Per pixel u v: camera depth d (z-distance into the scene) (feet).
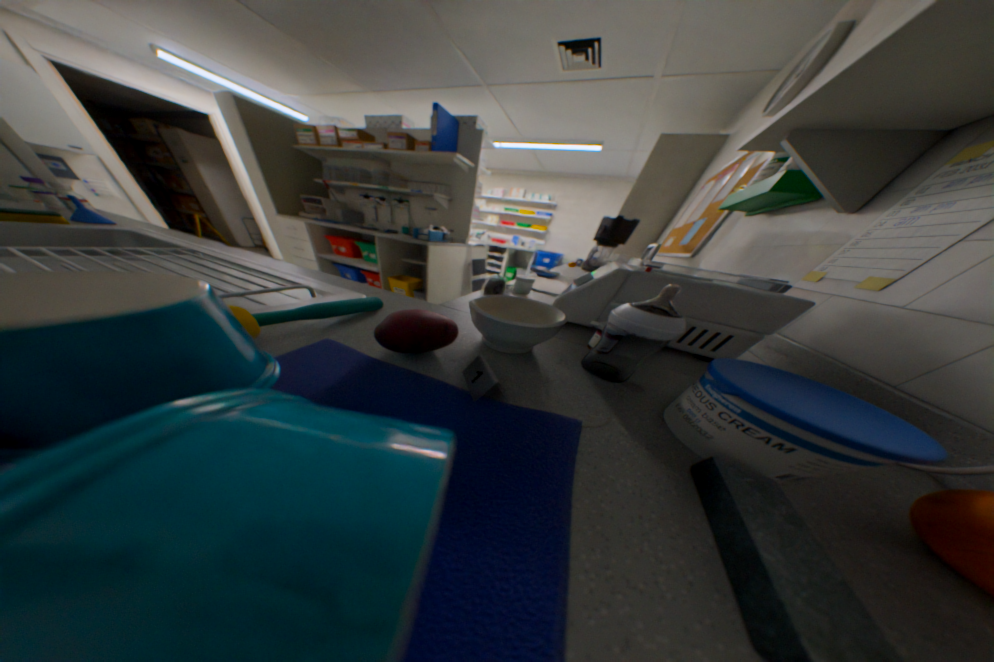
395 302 1.313
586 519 0.409
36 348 0.243
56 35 5.606
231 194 11.897
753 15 3.034
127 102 10.811
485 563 0.333
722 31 3.300
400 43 4.491
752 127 3.639
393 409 0.575
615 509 0.433
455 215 7.159
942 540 0.404
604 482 0.480
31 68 5.205
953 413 0.667
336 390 0.607
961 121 0.980
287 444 0.202
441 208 7.218
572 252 12.839
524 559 0.343
